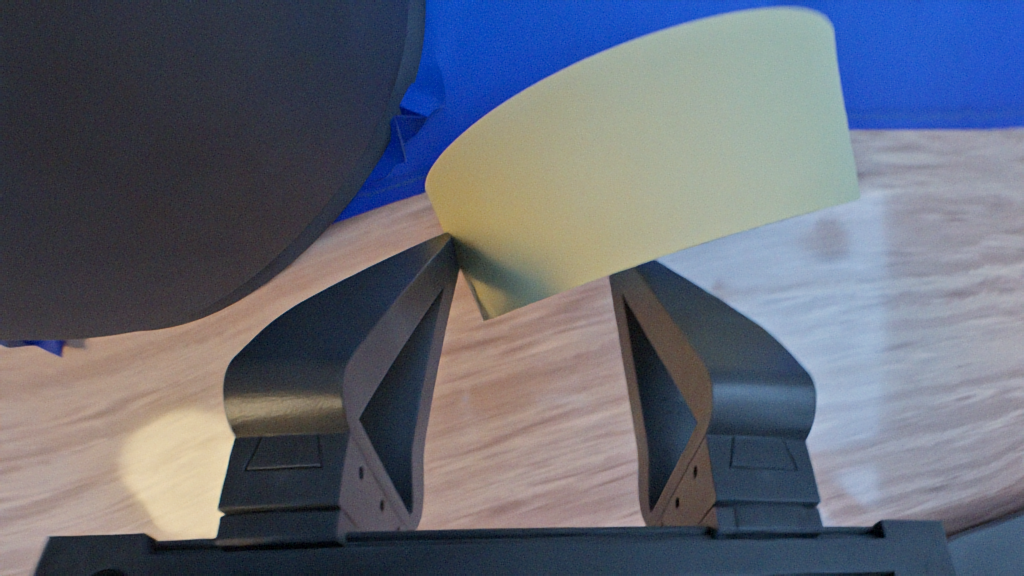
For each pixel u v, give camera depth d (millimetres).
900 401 241
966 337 229
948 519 297
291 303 150
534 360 188
